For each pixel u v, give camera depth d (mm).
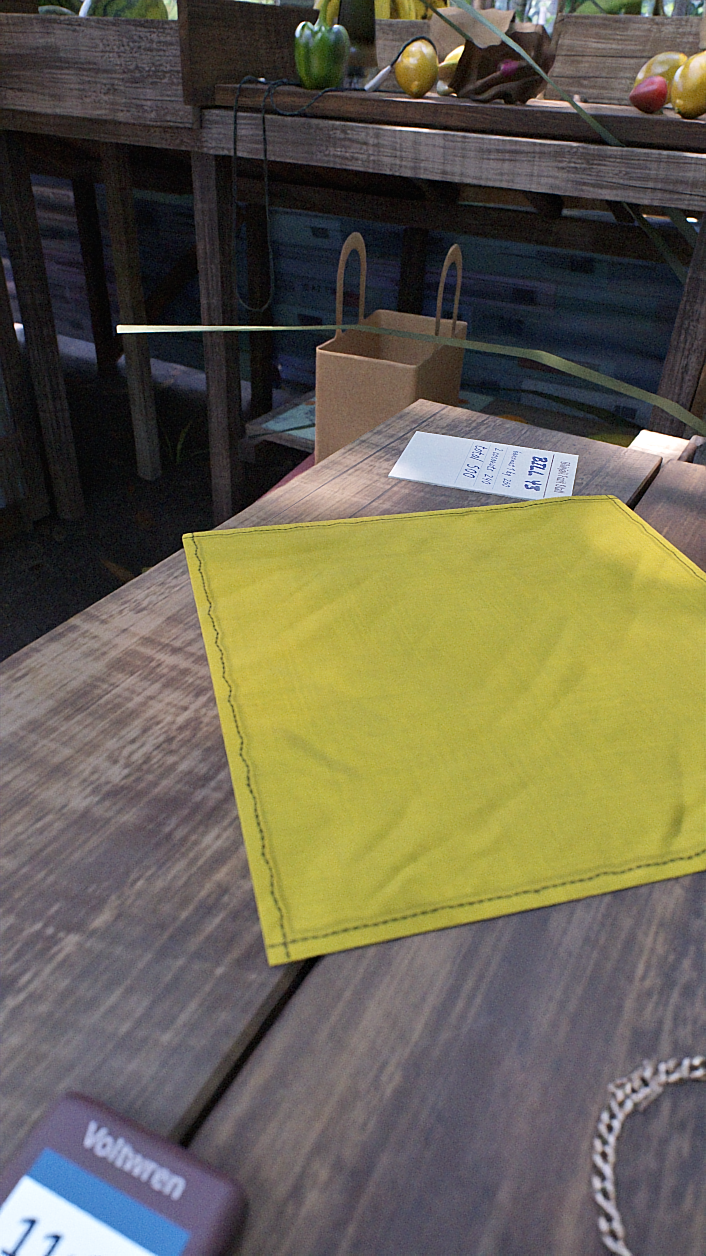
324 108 1219
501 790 264
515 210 1913
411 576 370
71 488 1970
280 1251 162
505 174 1121
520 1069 193
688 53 1234
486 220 1921
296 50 1218
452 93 1254
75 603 1720
